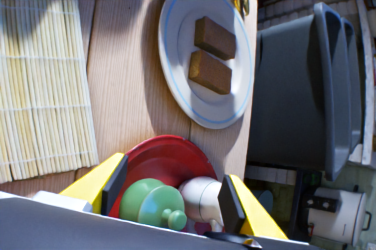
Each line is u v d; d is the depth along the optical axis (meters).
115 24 0.274
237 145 0.453
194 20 0.342
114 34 0.275
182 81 0.323
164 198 0.263
